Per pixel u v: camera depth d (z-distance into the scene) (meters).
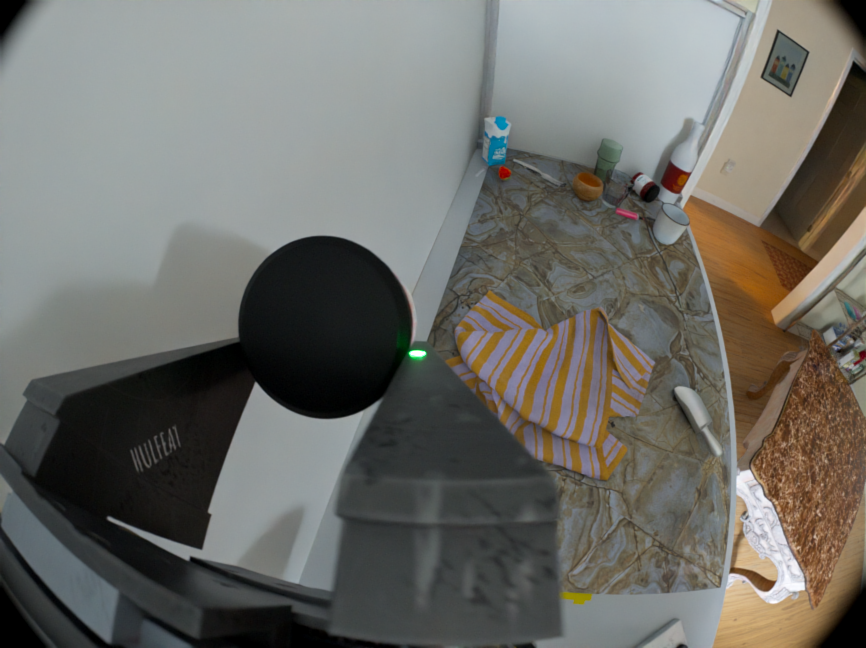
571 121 0.817
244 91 0.133
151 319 0.120
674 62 0.538
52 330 0.066
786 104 1.161
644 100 0.669
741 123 1.536
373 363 0.104
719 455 0.381
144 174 0.096
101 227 0.083
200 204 0.134
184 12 0.074
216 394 0.092
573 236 0.707
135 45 0.063
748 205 2.025
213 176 0.137
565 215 0.751
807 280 1.168
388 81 0.287
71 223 0.068
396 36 0.264
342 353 0.104
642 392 0.486
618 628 0.271
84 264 0.078
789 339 1.387
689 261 0.670
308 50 0.164
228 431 0.097
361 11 0.194
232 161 0.146
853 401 0.579
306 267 0.103
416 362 0.088
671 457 0.416
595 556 0.345
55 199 0.058
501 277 0.636
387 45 0.256
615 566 0.331
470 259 0.664
